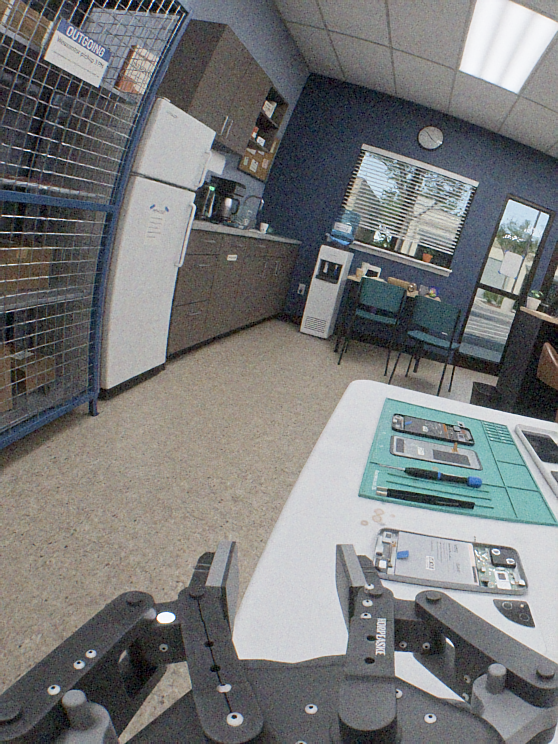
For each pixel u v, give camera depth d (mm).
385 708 57
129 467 957
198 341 2031
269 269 2995
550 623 322
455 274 4298
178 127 1143
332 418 570
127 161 879
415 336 3036
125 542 703
